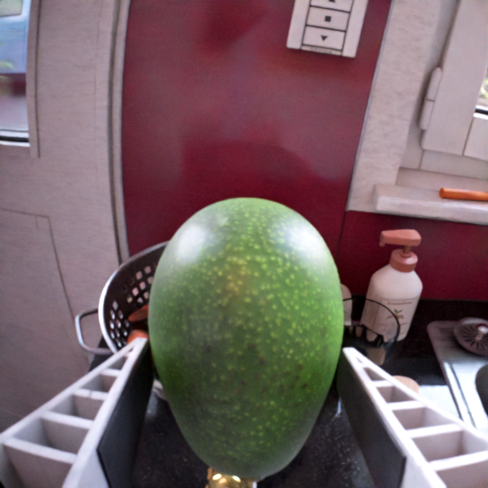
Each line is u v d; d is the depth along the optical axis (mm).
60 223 522
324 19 437
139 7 388
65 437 62
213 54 439
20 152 446
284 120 497
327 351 120
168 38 416
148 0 387
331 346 122
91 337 636
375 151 546
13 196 477
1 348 606
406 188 571
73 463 51
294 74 472
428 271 650
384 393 117
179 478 305
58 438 61
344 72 483
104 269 577
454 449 94
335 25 443
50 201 501
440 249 634
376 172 561
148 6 391
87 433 64
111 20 380
